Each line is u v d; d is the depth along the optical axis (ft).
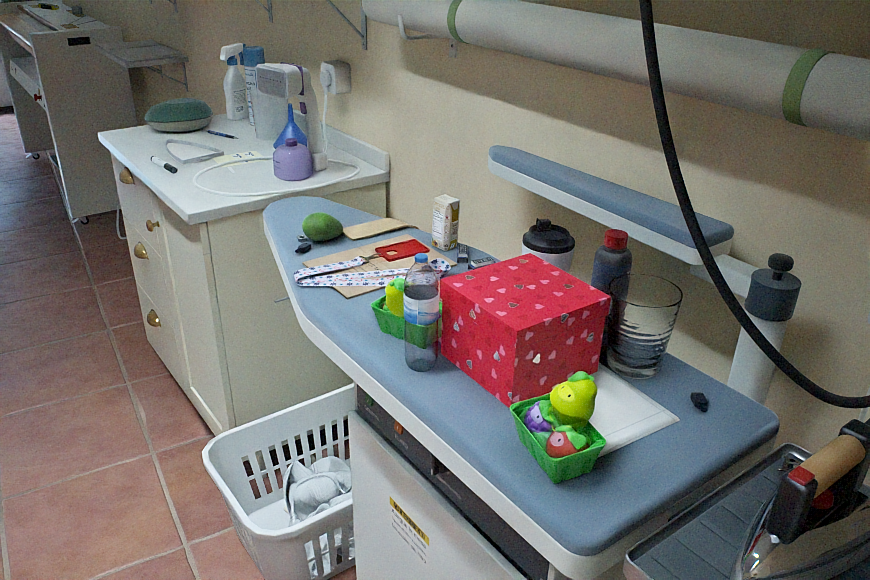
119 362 8.761
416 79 5.812
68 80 11.319
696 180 3.955
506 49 4.411
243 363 6.380
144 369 8.628
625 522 2.670
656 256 4.323
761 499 2.840
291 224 5.042
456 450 3.080
